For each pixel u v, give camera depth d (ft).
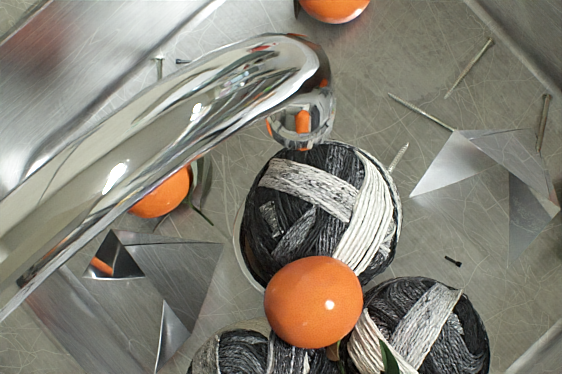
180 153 1.078
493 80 2.822
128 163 1.045
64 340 2.233
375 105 2.814
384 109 2.812
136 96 1.089
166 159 1.068
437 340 2.434
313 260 2.410
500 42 2.835
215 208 2.780
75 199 1.027
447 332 2.444
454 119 2.809
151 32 2.739
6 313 1.042
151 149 1.057
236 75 1.126
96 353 2.402
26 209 1.021
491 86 2.820
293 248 2.491
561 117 2.808
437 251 2.764
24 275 1.023
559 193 2.782
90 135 1.053
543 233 2.769
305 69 1.218
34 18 2.278
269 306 2.386
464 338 2.458
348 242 2.476
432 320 2.447
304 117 1.386
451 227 2.770
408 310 2.457
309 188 2.480
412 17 2.845
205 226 2.775
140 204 2.633
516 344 2.732
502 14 2.784
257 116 1.157
